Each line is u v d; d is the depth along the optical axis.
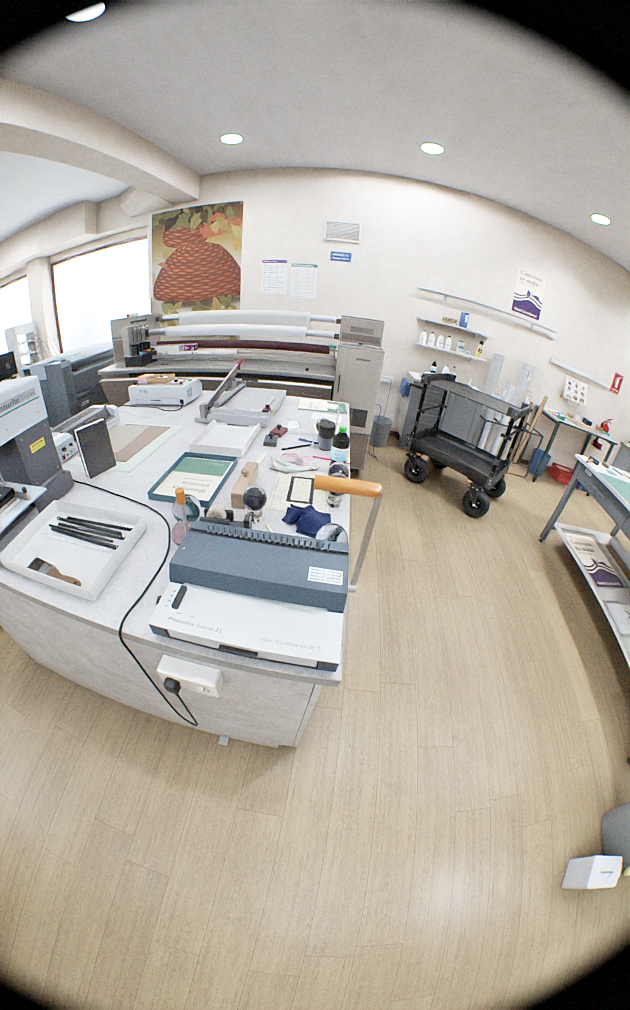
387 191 2.112
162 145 1.395
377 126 1.133
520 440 3.524
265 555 0.714
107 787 0.896
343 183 2.138
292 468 1.191
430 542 2.294
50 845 0.596
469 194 1.886
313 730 1.224
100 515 0.914
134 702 1.131
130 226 2.654
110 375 2.636
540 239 1.938
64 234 2.443
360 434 2.631
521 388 2.979
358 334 2.345
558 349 2.688
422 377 2.488
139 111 0.815
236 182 2.245
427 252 2.479
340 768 1.080
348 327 2.325
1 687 1.116
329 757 1.122
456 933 0.376
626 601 1.475
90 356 3.011
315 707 1.315
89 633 0.720
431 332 2.969
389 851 0.763
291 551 0.729
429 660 1.511
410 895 0.583
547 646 1.511
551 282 2.220
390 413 3.778
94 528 0.873
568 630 1.587
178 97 0.756
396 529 2.400
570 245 1.818
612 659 1.336
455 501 2.786
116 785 0.914
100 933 0.332
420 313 2.944
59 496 0.994
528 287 2.366
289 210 2.437
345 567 0.696
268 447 1.381
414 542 2.286
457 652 1.541
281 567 0.687
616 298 1.944
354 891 0.631
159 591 0.728
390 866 0.707
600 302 2.088
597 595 1.558
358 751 1.141
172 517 0.958
